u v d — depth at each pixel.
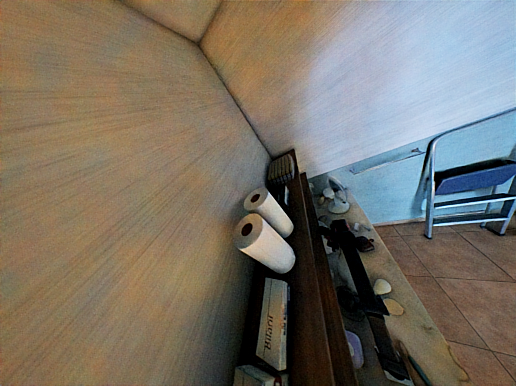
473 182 0.787
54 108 0.183
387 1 0.468
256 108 0.867
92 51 0.249
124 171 0.232
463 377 0.373
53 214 0.154
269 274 0.393
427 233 1.101
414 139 0.772
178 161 0.338
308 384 0.206
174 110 0.384
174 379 0.191
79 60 0.227
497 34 0.458
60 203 0.161
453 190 0.867
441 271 0.959
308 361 0.223
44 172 0.159
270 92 0.781
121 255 0.193
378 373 0.461
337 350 0.360
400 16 0.484
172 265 0.245
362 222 0.877
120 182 0.222
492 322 0.720
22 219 0.137
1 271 0.119
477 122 0.638
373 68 0.605
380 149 0.864
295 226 0.466
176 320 0.220
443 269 0.960
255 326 0.313
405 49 0.539
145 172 0.261
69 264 0.152
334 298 0.446
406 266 1.091
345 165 1.014
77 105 0.206
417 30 0.497
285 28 0.579
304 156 1.044
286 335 0.251
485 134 0.670
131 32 0.345
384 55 0.567
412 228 1.241
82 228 0.170
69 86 0.204
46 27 0.203
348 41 0.563
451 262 0.959
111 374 0.149
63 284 0.144
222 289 0.315
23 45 0.176
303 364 0.224
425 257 1.059
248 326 0.323
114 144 0.232
